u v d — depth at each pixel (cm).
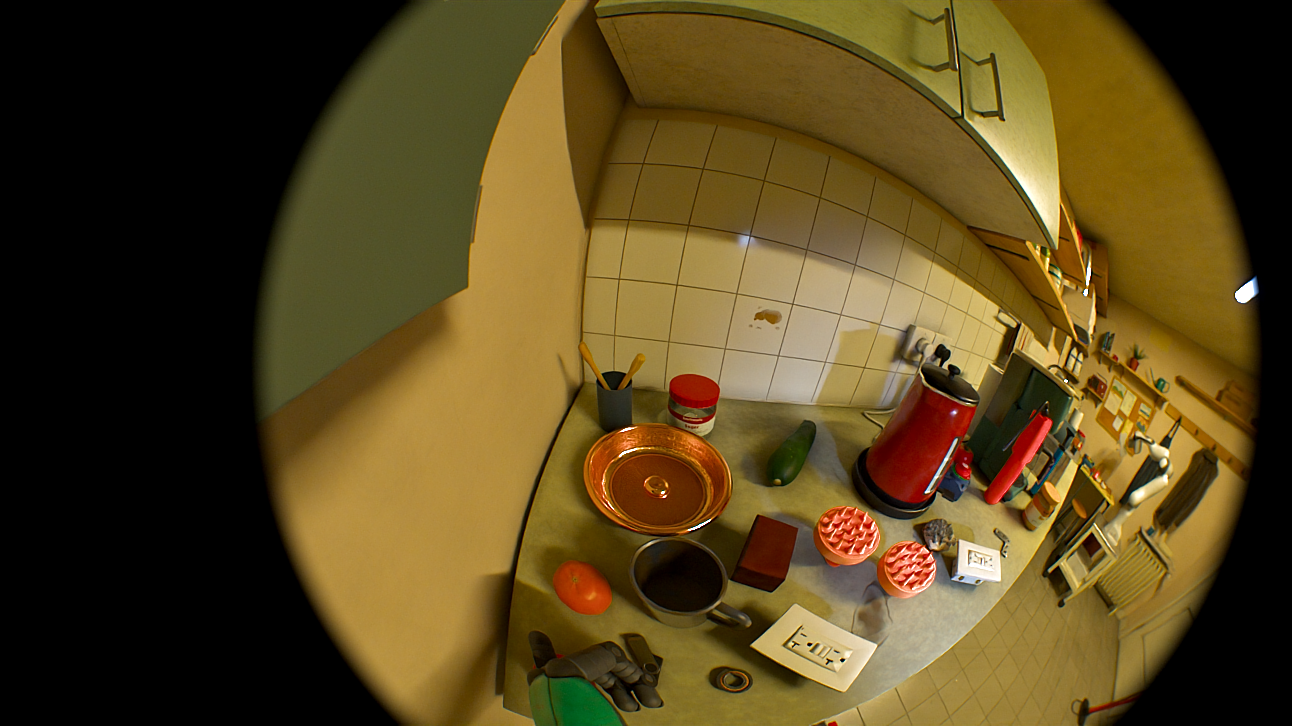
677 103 29.7
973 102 12.1
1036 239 28.7
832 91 20.7
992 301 65.3
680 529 26.3
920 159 31.1
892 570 22.9
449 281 6.0
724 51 14.4
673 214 42.1
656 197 39.9
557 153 19.3
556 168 21.0
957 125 15.8
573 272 39.8
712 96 27.3
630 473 35.7
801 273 51.6
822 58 13.7
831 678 11.2
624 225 40.9
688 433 41.6
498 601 9.2
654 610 14.2
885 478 38.8
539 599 13.1
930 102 14.4
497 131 7.3
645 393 54.5
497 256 16.4
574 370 48.7
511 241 18.2
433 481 7.3
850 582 26.2
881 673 12.2
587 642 11.6
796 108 28.5
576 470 32.4
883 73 13.0
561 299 37.1
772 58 15.4
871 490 41.1
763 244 47.8
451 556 6.1
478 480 14.4
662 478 35.6
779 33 10.3
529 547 18.3
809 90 21.9
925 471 34.8
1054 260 66.9
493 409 19.3
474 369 15.6
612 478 33.7
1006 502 39.8
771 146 39.1
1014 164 16.4
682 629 17.5
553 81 9.0
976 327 68.1
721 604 16.2
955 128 16.6
